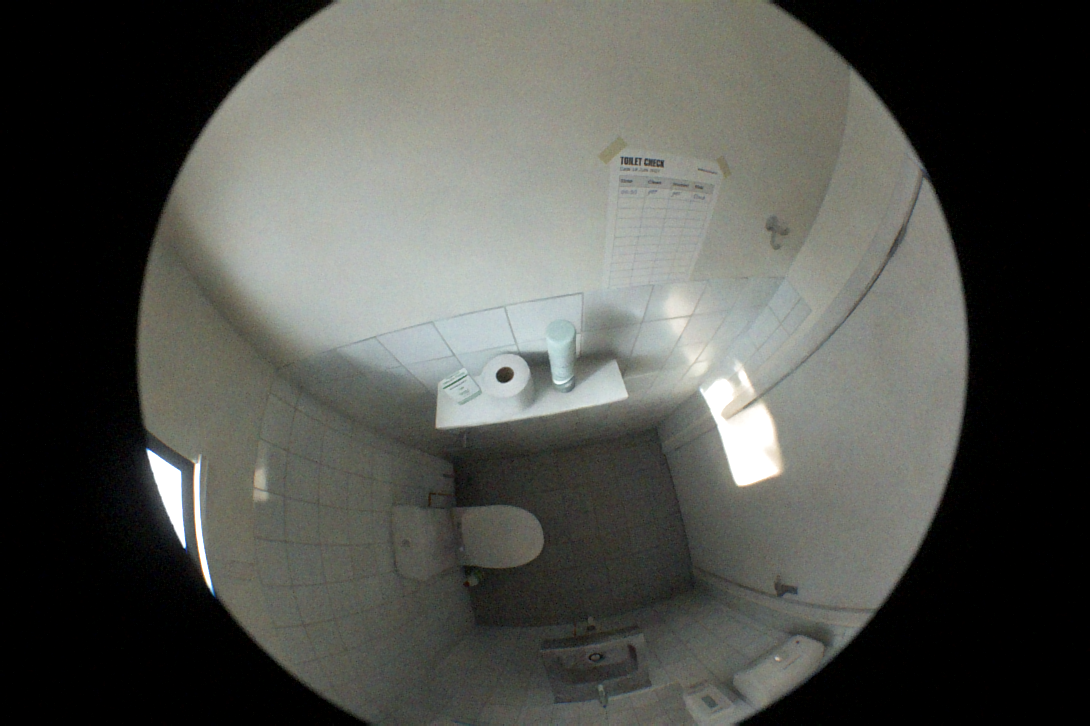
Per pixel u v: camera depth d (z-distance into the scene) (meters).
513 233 0.331
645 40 0.091
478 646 0.632
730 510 0.801
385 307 0.389
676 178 0.272
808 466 0.407
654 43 0.093
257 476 0.241
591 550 1.268
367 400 0.663
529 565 1.227
